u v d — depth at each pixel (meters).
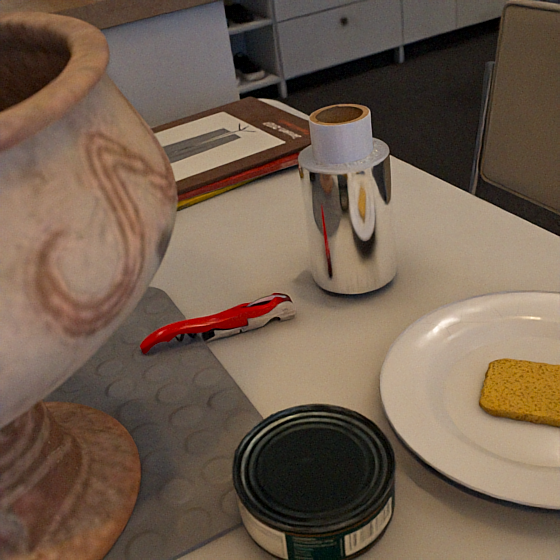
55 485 0.392
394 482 0.373
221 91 1.084
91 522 0.389
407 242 0.620
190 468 0.425
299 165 0.520
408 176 0.732
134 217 0.279
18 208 0.240
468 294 0.542
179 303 0.588
